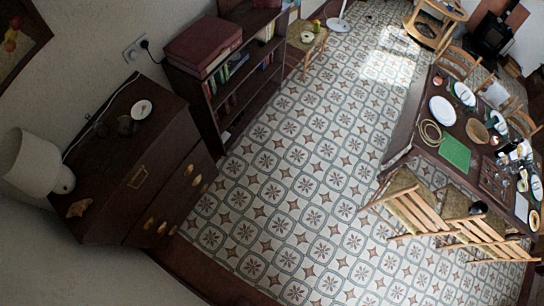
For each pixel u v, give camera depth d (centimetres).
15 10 37.5
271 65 201.3
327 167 208.6
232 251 177.5
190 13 119.2
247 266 173.4
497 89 158.8
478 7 276.3
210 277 168.2
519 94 280.1
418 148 135.8
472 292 161.3
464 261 174.9
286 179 202.7
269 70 198.8
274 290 166.8
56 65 66.3
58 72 68.9
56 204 79.4
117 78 101.3
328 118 228.4
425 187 158.3
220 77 146.1
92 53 80.0
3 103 49.8
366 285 169.3
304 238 184.0
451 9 216.8
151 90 104.1
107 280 86.1
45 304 41.0
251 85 191.5
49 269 56.7
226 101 165.0
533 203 120.8
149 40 104.6
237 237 182.0
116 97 102.2
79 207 76.5
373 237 185.4
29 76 56.7
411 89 198.9
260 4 140.8
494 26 249.4
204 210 189.0
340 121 227.8
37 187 58.7
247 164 206.4
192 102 145.2
